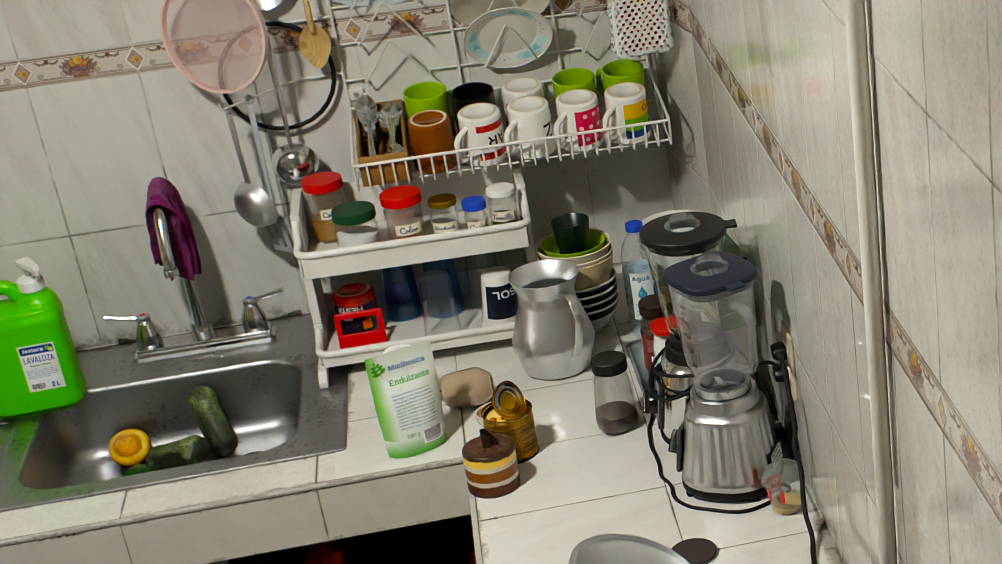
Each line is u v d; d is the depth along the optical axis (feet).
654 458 9.550
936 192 5.540
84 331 11.308
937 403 6.020
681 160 11.484
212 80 10.838
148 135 10.884
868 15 6.029
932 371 6.011
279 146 11.111
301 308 11.600
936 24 5.200
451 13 11.022
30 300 10.293
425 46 11.069
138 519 9.368
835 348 7.728
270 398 11.074
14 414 10.470
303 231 10.611
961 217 5.299
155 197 10.310
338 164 11.252
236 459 9.850
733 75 9.262
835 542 8.636
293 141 11.119
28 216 10.914
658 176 11.821
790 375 8.998
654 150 11.735
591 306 10.809
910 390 6.399
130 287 11.260
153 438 10.976
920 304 6.013
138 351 11.076
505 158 11.507
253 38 10.447
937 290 5.746
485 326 10.772
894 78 5.821
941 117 5.326
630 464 9.509
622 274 11.828
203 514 9.455
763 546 8.683
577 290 10.768
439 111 10.660
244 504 9.489
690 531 8.856
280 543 9.640
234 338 11.185
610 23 10.737
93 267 11.148
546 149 10.676
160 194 10.337
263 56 10.285
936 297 5.775
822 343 8.027
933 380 6.019
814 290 7.993
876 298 6.490
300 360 10.948
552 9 11.119
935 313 5.827
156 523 9.410
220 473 9.744
